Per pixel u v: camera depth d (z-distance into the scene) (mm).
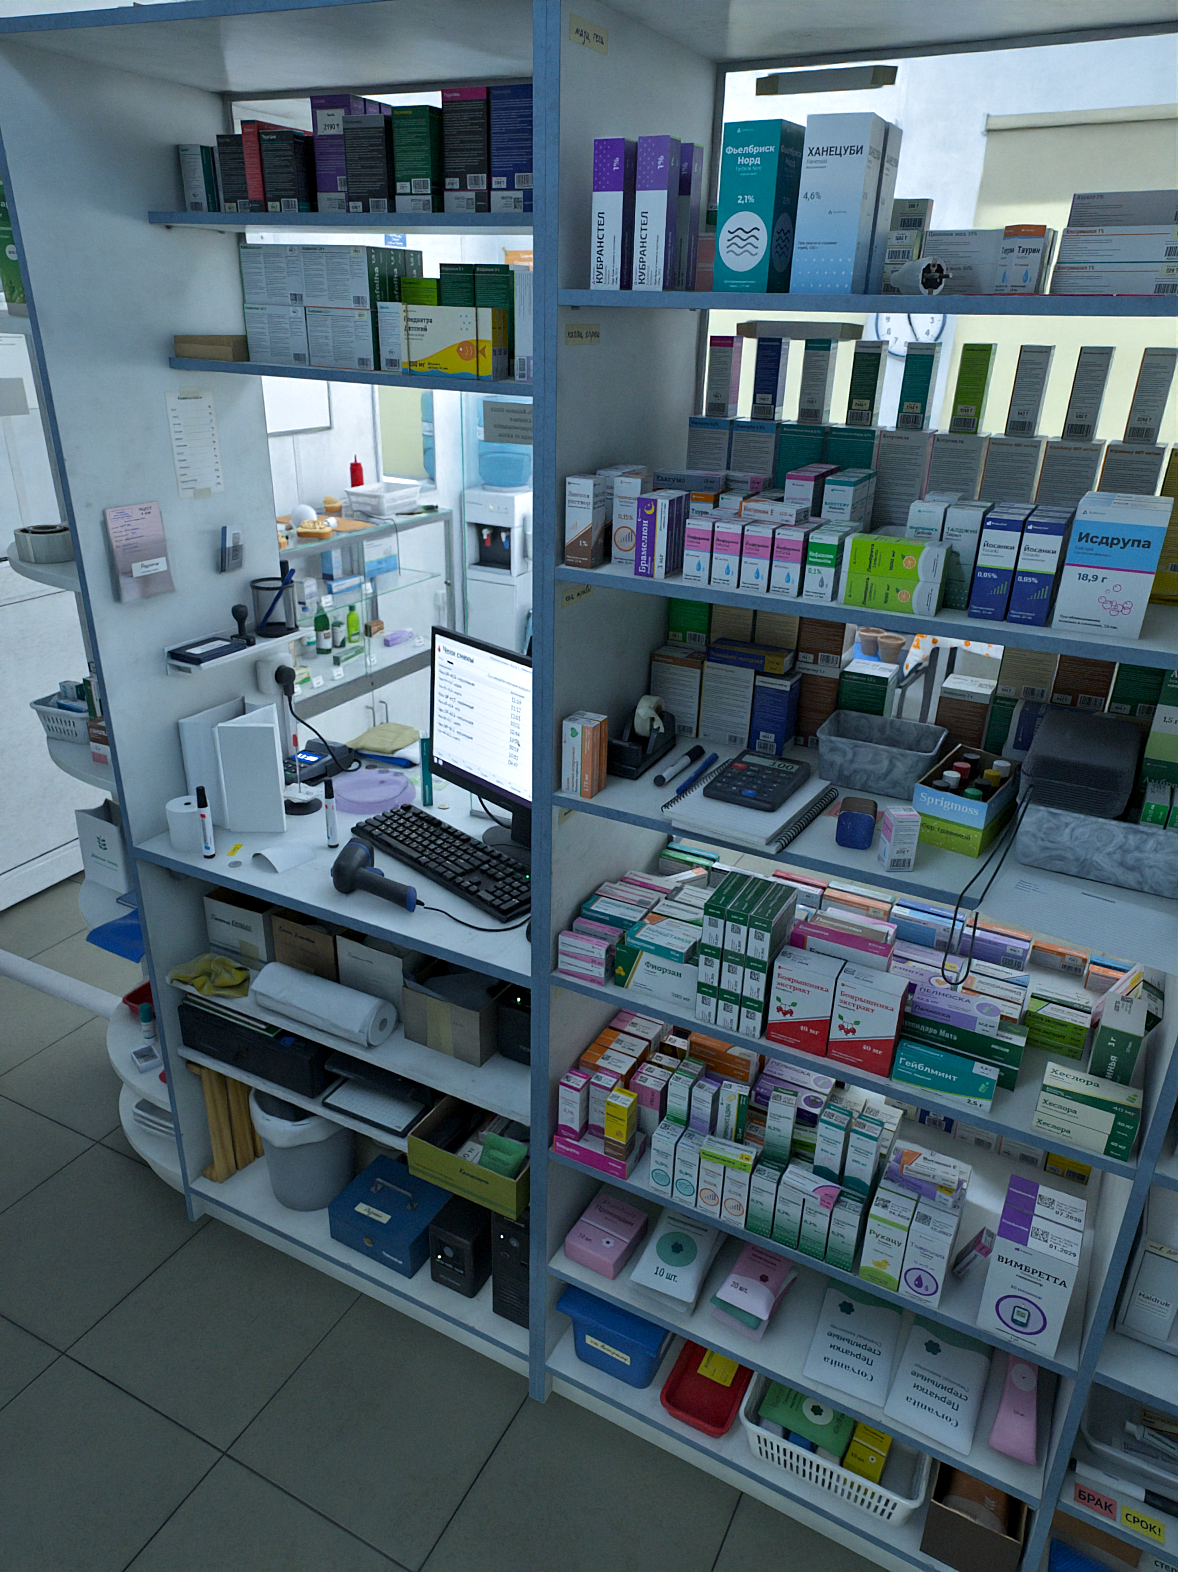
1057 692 1431
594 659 1477
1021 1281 1383
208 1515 1775
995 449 1365
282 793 1980
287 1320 2100
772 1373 1651
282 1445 1879
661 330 1442
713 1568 1719
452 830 1961
